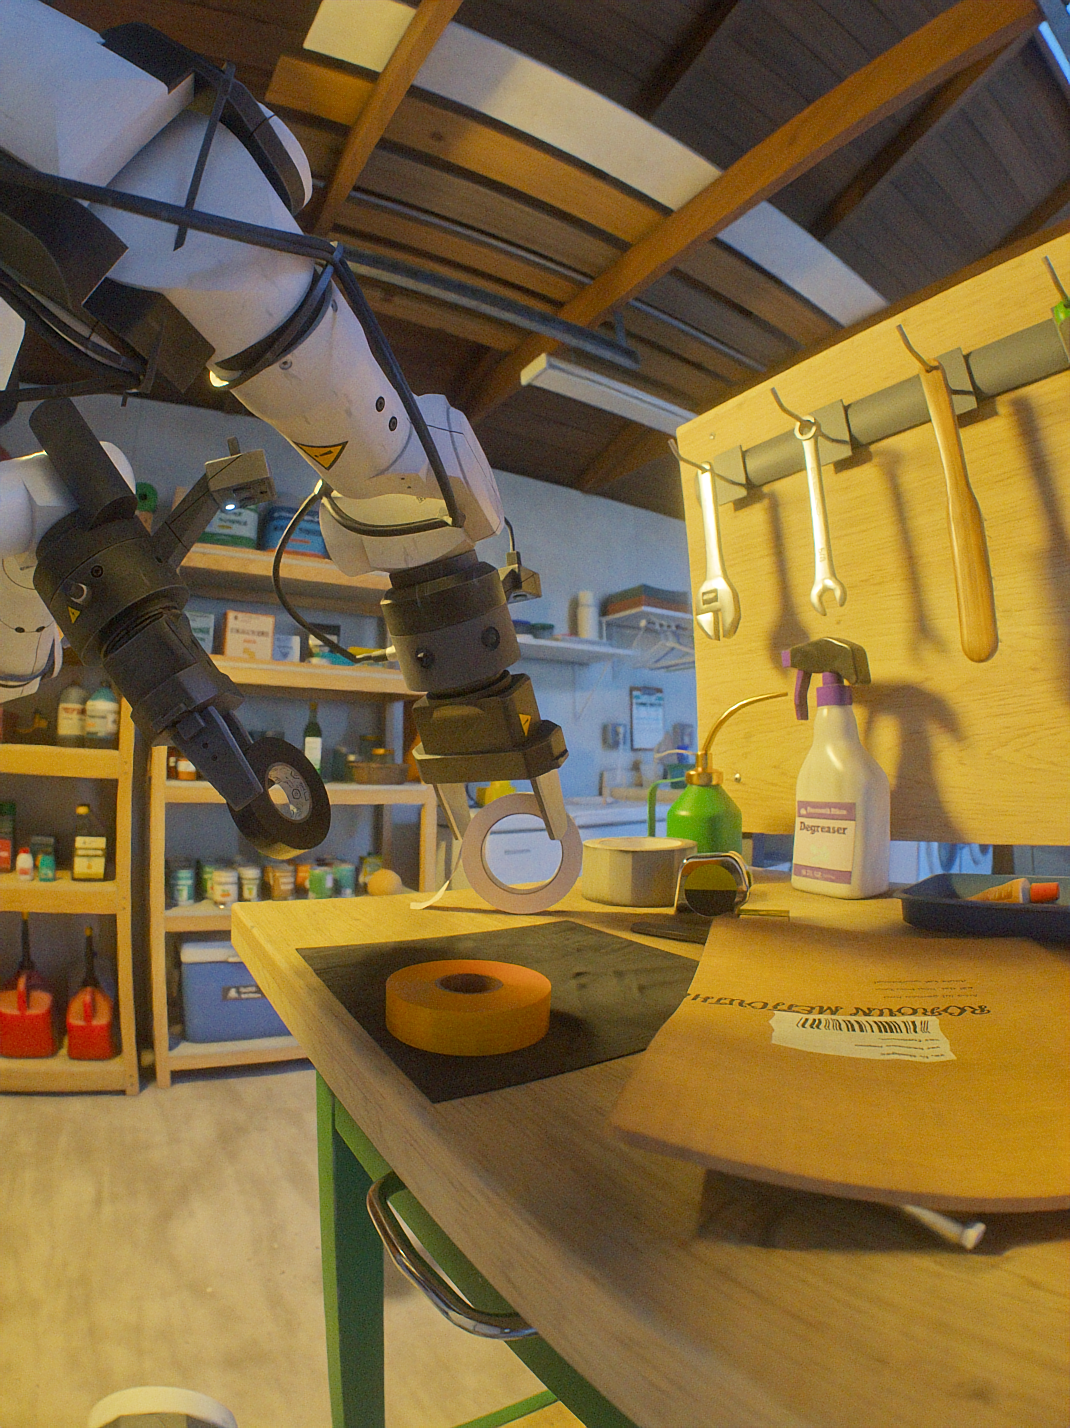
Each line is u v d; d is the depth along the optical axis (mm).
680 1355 84
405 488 382
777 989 280
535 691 2923
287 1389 646
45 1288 769
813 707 617
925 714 503
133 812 2139
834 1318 81
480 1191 156
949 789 474
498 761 466
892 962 292
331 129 1508
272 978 378
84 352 226
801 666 566
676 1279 106
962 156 1544
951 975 257
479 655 445
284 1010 350
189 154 213
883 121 1491
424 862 2133
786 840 3159
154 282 220
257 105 207
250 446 2485
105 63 168
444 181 1481
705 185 1404
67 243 191
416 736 2367
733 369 2258
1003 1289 69
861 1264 95
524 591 554
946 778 478
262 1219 1112
